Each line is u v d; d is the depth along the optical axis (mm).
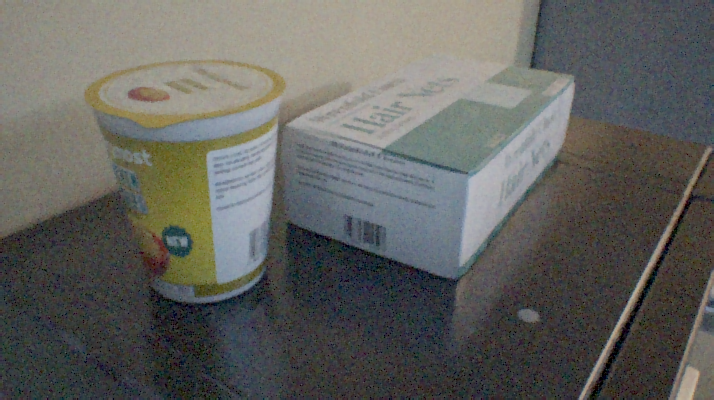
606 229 383
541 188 433
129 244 356
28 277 324
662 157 488
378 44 717
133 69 308
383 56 733
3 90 382
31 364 327
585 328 297
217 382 260
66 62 410
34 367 325
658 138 525
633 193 429
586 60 1105
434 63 481
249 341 283
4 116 387
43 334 297
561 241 369
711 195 434
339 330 292
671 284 335
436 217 318
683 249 368
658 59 1033
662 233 380
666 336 296
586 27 1083
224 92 278
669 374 272
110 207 395
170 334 286
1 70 377
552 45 1131
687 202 433
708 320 495
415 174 314
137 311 301
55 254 345
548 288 326
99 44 426
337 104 388
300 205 368
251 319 298
